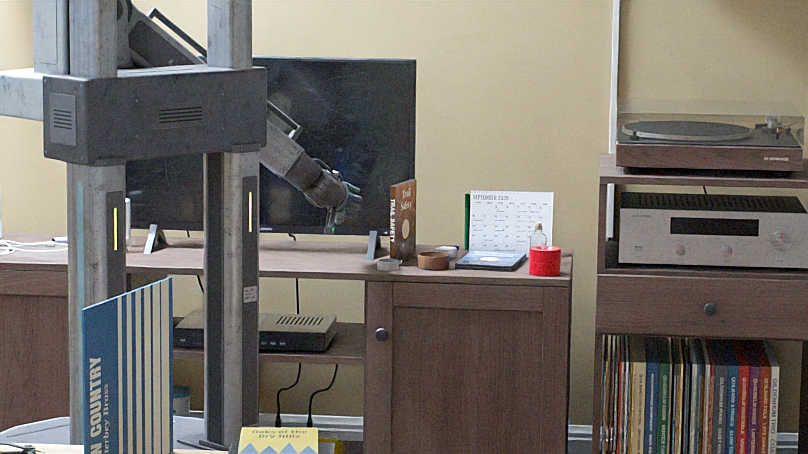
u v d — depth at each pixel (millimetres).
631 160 4659
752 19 5048
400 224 4838
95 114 4026
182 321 4927
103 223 4063
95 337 3353
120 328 3432
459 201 5191
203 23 5185
